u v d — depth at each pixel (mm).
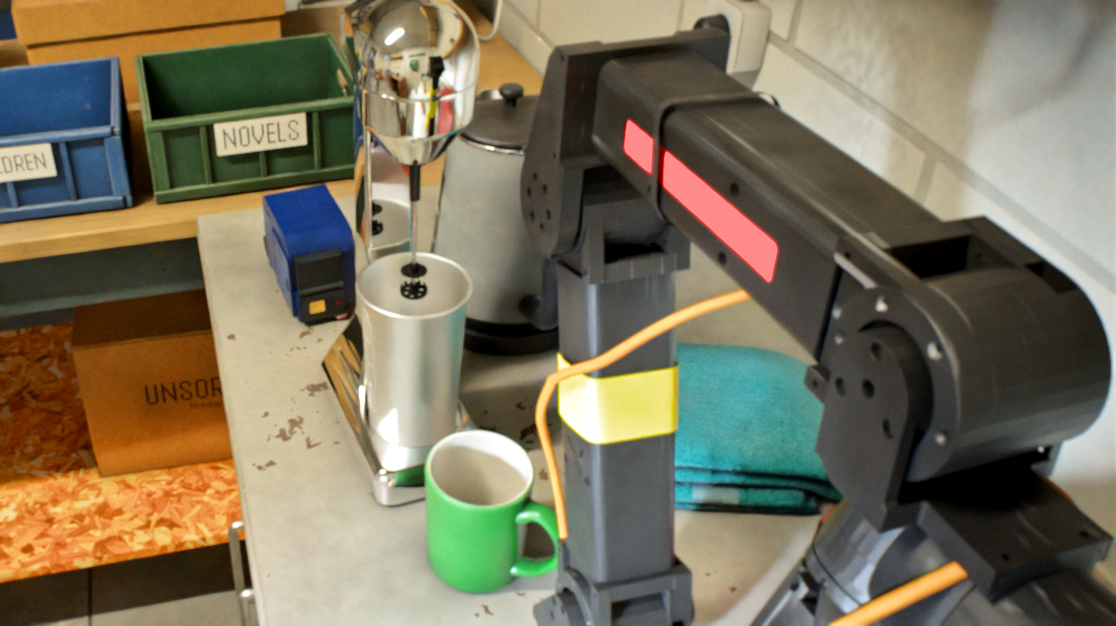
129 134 1488
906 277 298
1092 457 703
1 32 3606
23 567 1661
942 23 804
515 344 981
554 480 630
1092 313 284
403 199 815
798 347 984
